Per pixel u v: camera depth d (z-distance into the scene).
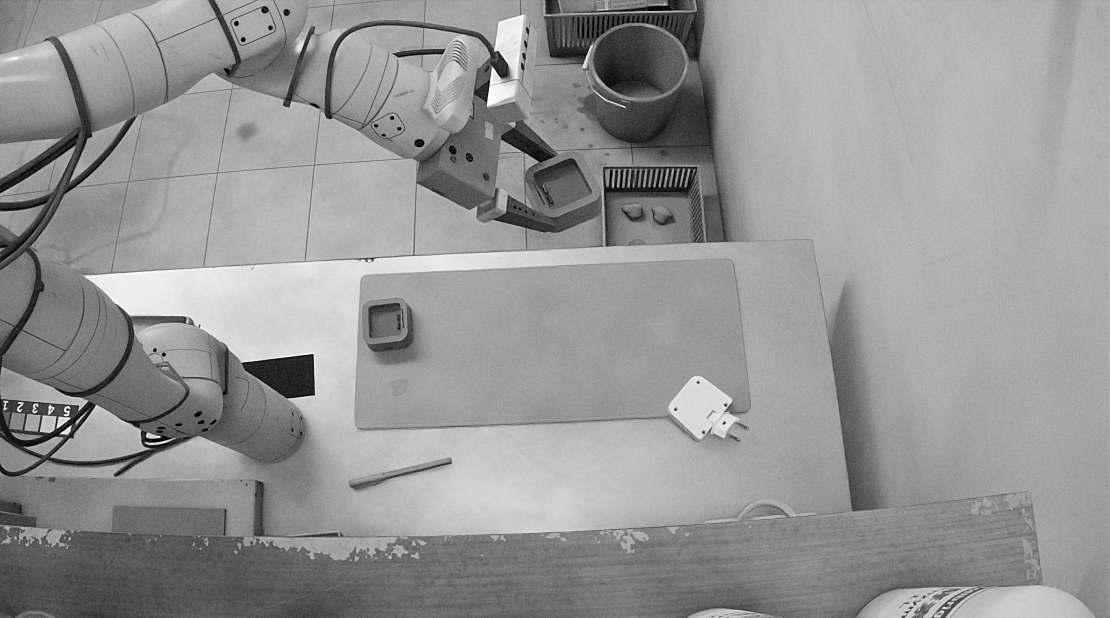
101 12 2.371
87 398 0.589
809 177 1.294
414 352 1.039
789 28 1.335
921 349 0.896
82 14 2.373
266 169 2.124
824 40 1.162
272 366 1.038
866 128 1.028
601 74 2.086
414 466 0.982
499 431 1.004
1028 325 0.660
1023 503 0.503
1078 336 0.581
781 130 1.440
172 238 2.057
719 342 1.036
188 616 0.488
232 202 2.091
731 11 1.761
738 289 1.066
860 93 1.038
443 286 1.071
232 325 1.061
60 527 0.932
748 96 1.670
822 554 0.497
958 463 0.803
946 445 0.833
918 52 0.846
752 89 1.631
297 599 0.493
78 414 0.630
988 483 0.736
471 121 0.670
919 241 0.889
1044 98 0.606
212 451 0.999
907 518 0.503
